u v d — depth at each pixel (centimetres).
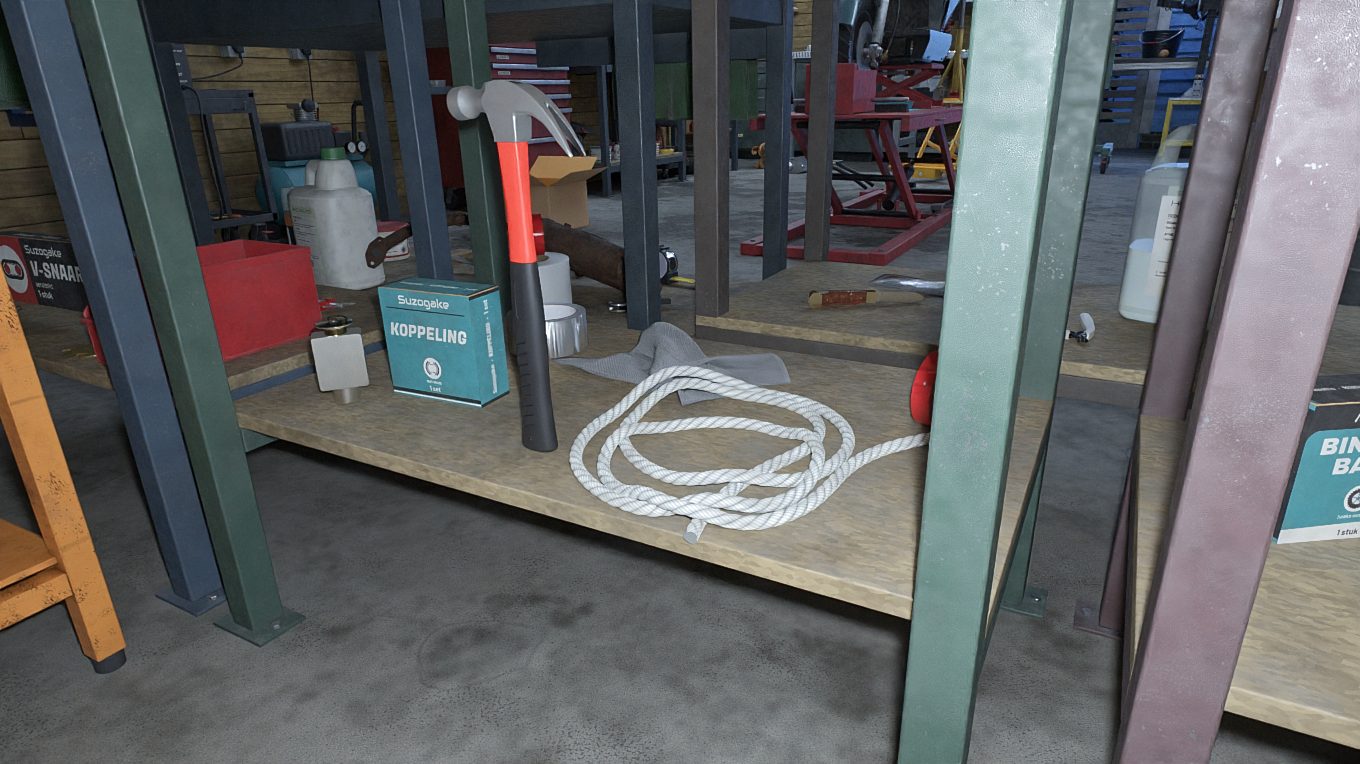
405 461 73.8
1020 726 76.7
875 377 92.3
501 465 72.1
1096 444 136.5
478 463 72.6
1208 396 36.5
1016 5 35.3
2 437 148.1
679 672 84.7
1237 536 37.8
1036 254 40.4
